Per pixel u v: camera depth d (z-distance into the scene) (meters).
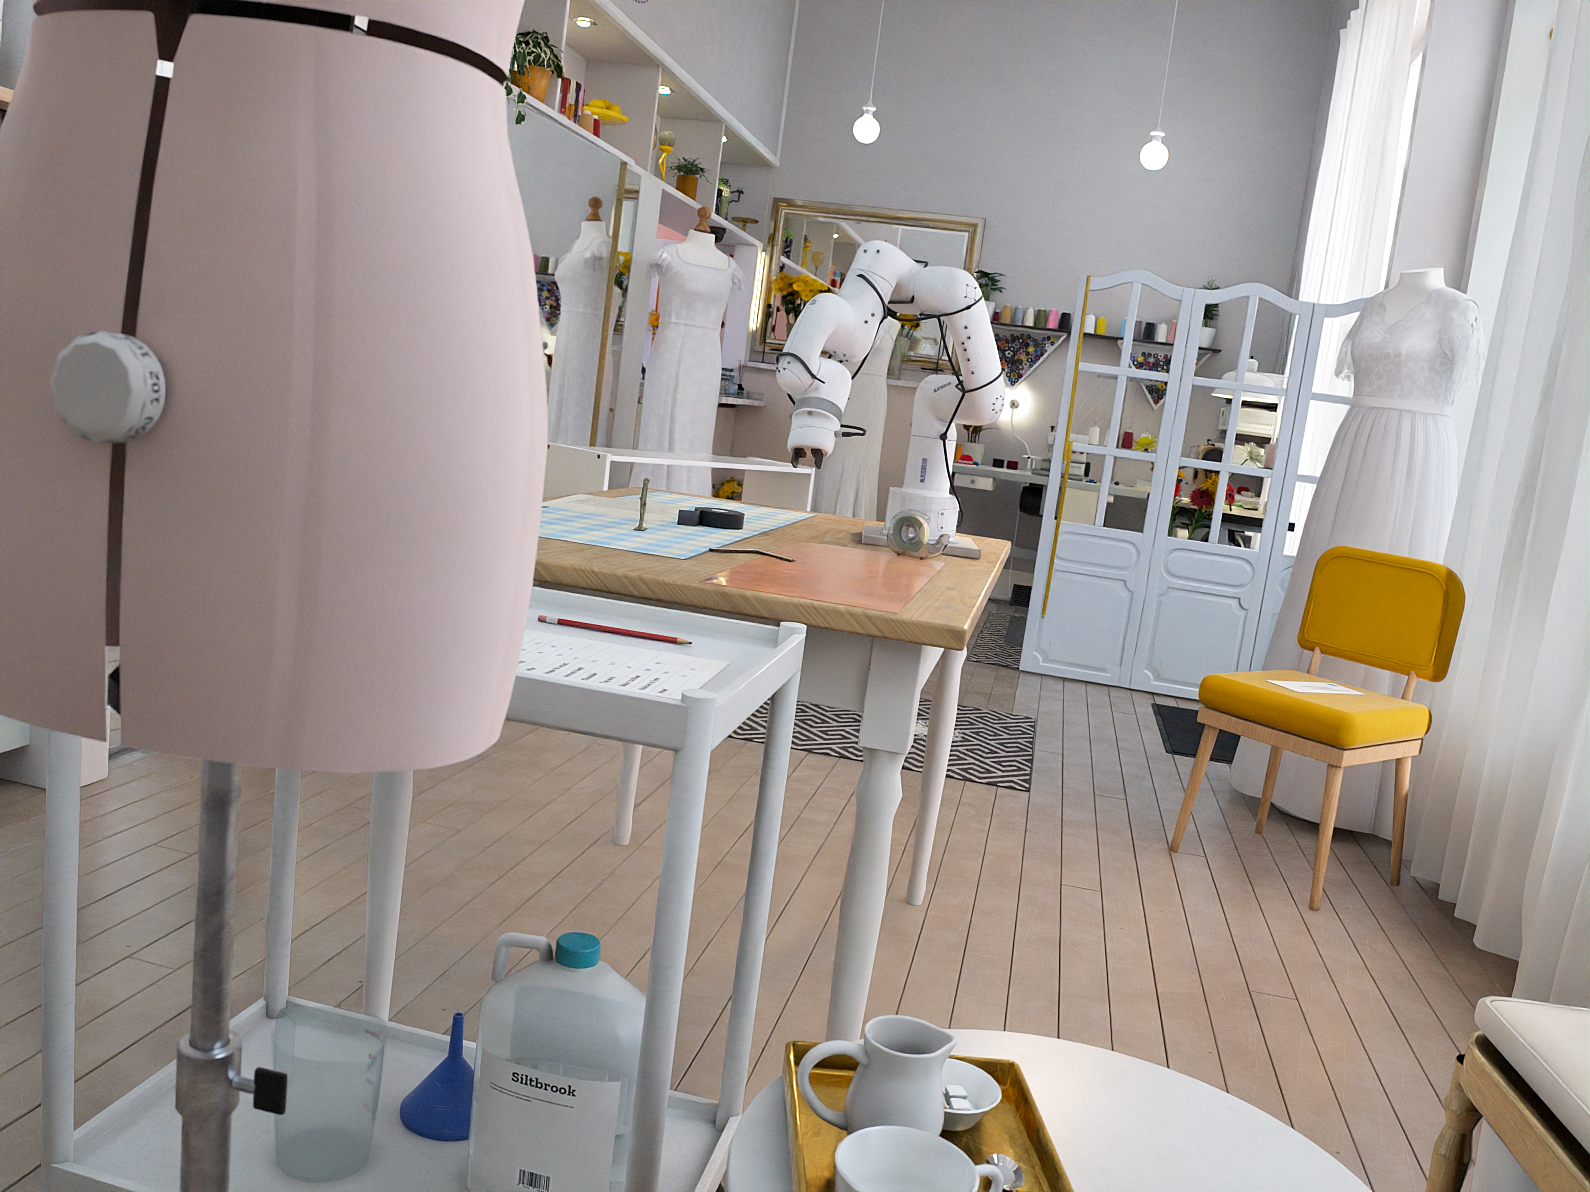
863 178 7.471
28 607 0.601
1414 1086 2.083
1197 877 3.012
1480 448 3.197
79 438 0.580
